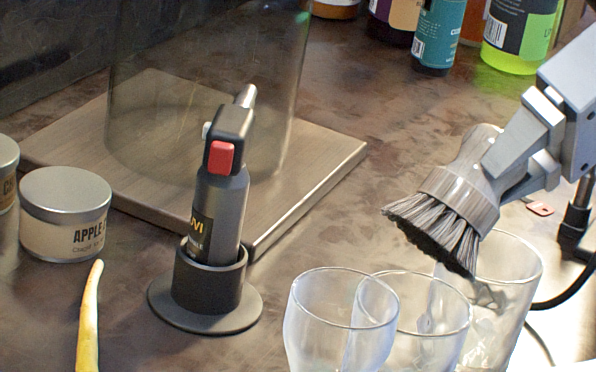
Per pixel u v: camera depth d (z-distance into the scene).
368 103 1.335
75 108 1.211
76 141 1.110
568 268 1.087
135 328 0.905
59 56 1.215
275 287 0.985
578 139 0.748
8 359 0.845
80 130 1.131
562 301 0.979
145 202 1.035
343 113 1.301
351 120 1.289
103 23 1.267
